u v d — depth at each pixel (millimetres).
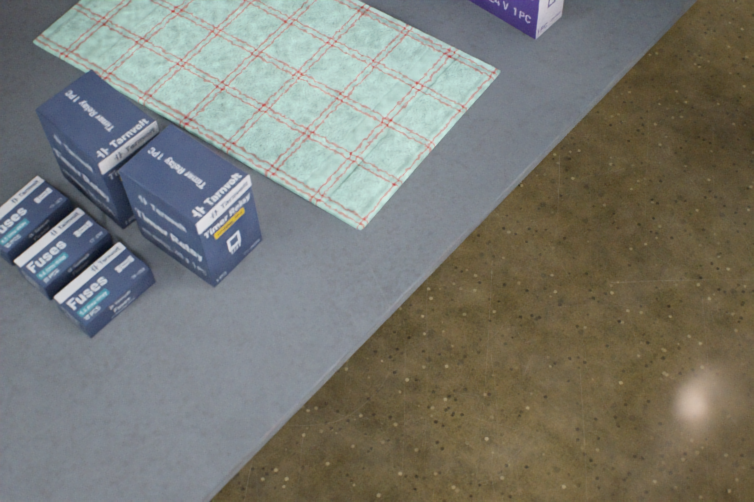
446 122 1051
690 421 1112
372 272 967
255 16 1133
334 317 944
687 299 1190
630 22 1122
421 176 1022
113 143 930
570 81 1081
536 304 1191
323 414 1127
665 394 1129
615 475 1083
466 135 1047
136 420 895
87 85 966
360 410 1128
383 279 963
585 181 1278
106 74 1095
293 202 1010
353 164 1027
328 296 955
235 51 1107
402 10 1138
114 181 947
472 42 1111
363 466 1095
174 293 960
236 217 927
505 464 1093
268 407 899
